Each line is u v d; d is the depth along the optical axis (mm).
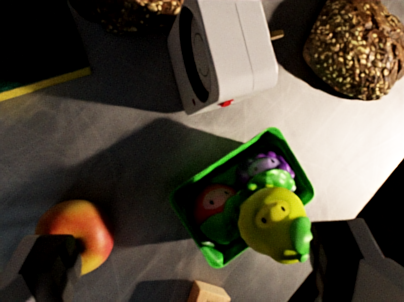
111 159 332
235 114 358
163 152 342
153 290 339
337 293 103
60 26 294
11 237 314
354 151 385
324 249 99
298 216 263
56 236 113
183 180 346
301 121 373
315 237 108
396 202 1415
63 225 272
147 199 339
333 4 356
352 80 355
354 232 103
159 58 343
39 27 291
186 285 346
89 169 328
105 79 332
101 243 281
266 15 366
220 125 354
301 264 371
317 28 356
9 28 286
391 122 395
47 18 292
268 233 258
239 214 299
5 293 98
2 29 285
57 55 292
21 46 287
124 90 335
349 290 102
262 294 362
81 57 297
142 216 338
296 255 254
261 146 327
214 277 352
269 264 364
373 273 92
